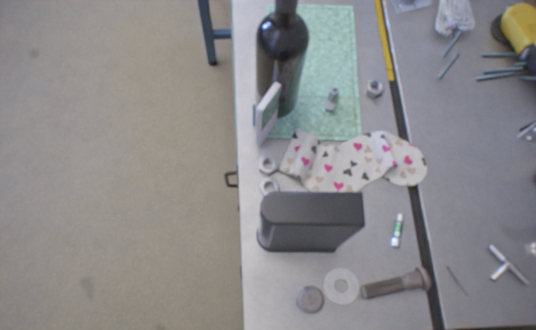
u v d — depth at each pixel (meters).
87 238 1.409
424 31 0.795
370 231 0.661
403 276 0.618
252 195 0.680
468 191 0.686
